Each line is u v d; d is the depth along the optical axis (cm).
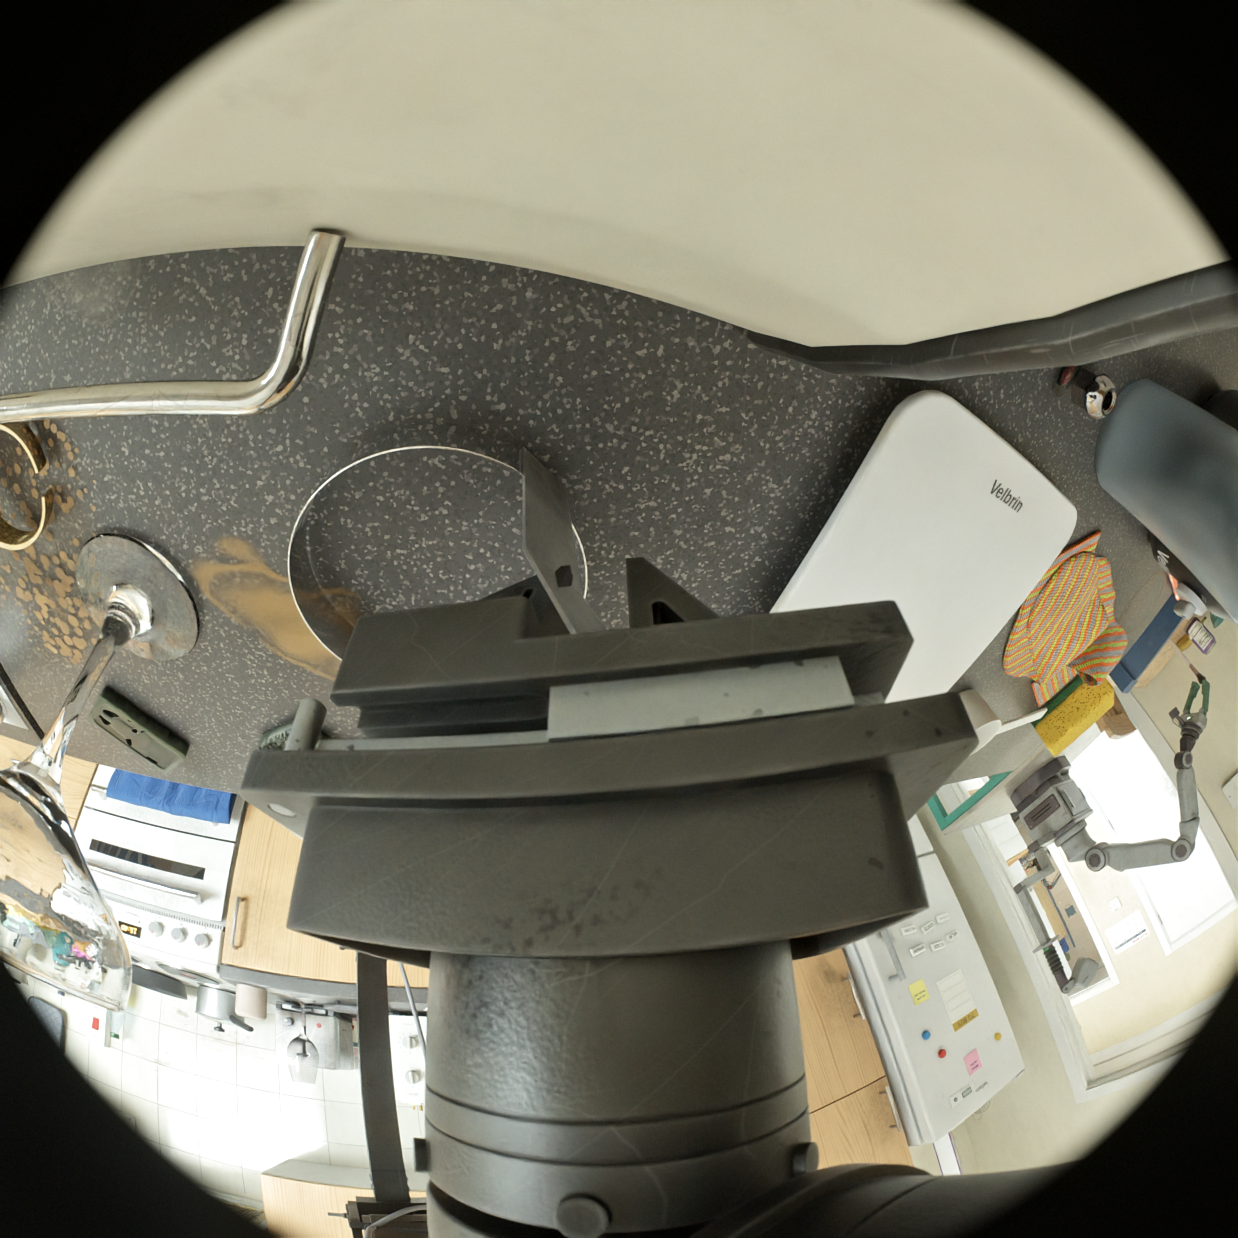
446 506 16.3
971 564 20.6
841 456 17.8
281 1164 62.3
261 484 14.0
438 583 18.3
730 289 8.1
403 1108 99.3
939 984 118.4
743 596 21.7
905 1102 90.2
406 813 5.9
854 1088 94.7
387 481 15.2
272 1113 79.5
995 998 114.8
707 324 13.8
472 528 17.1
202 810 95.6
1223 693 82.1
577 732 6.4
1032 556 21.3
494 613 7.6
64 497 11.3
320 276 6.9
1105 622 28.2
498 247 7.8
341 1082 98.4
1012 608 23.9
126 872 77.5
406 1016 98.8
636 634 7.0
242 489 13.9
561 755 5.9
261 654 18.7
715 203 5.1
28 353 7.4
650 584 11.4
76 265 5.5
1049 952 73.6
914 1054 98.2
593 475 16.7
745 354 14.6
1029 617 27.5
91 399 6.2
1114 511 23.0
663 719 6.4
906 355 8.0
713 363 14.7
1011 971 134.1
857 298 6.7
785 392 15.7
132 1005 80.2
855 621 6.7
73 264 5.1
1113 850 90.5
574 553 13.6
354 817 5.9
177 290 9.0
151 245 5.5
